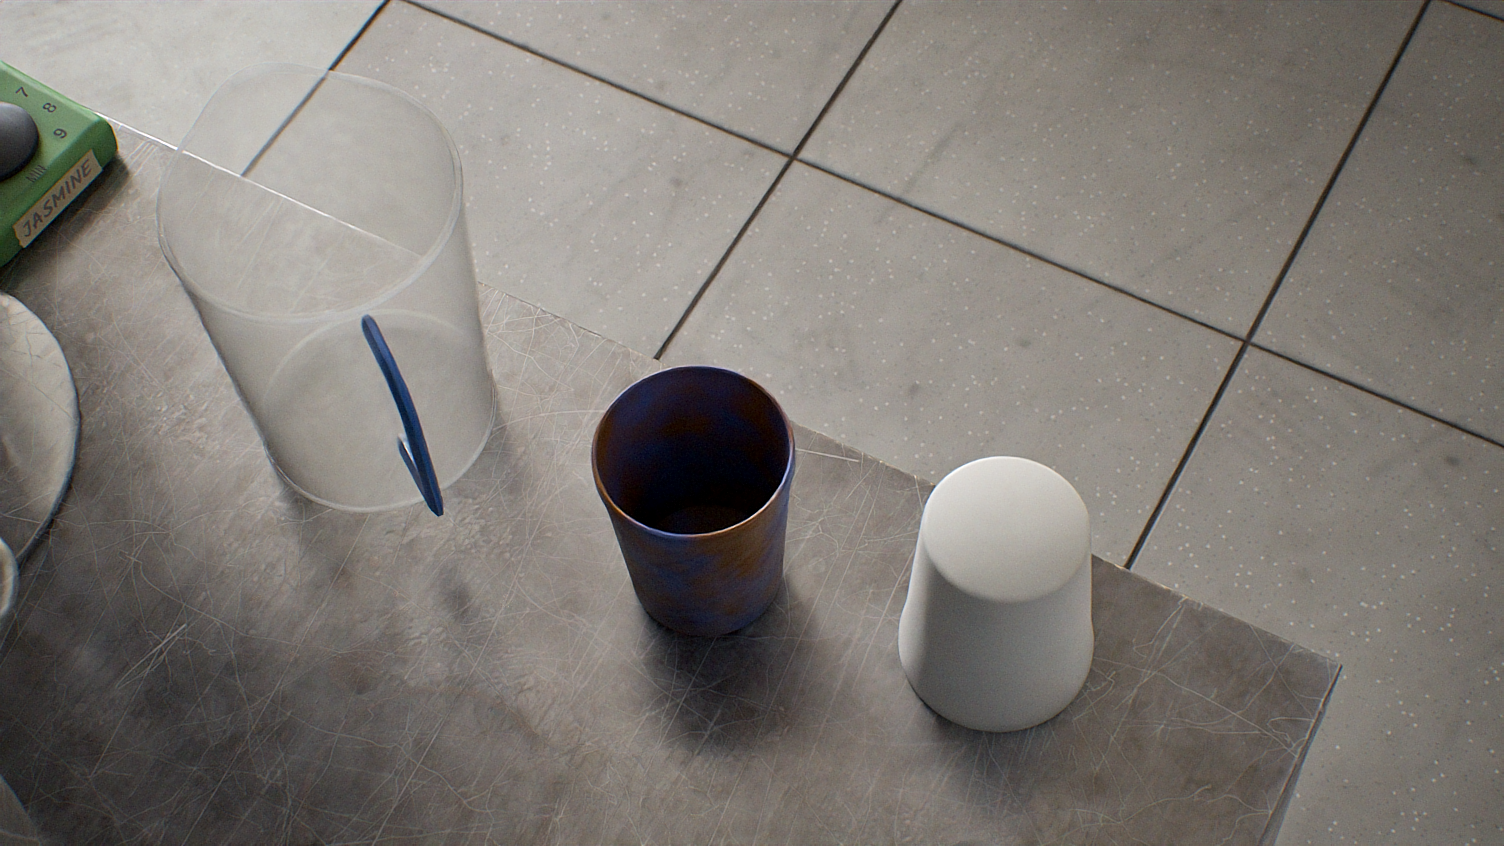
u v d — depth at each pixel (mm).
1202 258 1879
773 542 732
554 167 1964
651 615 770
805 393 1831
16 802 723
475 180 1961
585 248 1917
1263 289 1860
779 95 1992
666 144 1971
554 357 829
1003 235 1902
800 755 743
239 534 797
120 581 790
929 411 1816
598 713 754
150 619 781
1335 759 1645
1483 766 1636
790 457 713
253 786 747
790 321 1868
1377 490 1757
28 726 763
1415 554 1727
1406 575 1718
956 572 689
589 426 813
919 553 706
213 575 789
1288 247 1880
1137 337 1842
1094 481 1775
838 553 781
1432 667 1678
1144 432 1795
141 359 838
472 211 1944
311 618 778
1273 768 732
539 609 776
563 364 827
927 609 713
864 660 759
